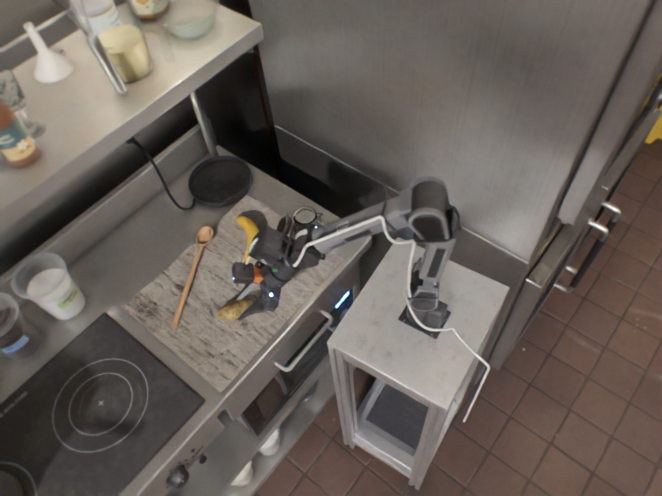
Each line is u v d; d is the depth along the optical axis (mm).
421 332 1238
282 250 1088
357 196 1552
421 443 1424
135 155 1487
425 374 1181
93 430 1166
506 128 1024
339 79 1244
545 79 899
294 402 1656
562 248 1402
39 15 1107
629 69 830
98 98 991
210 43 1065
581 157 1012
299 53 1274
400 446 1796
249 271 1150
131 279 1385
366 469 1937
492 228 1256
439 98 1082
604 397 2030
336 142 1431
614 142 932
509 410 2023
